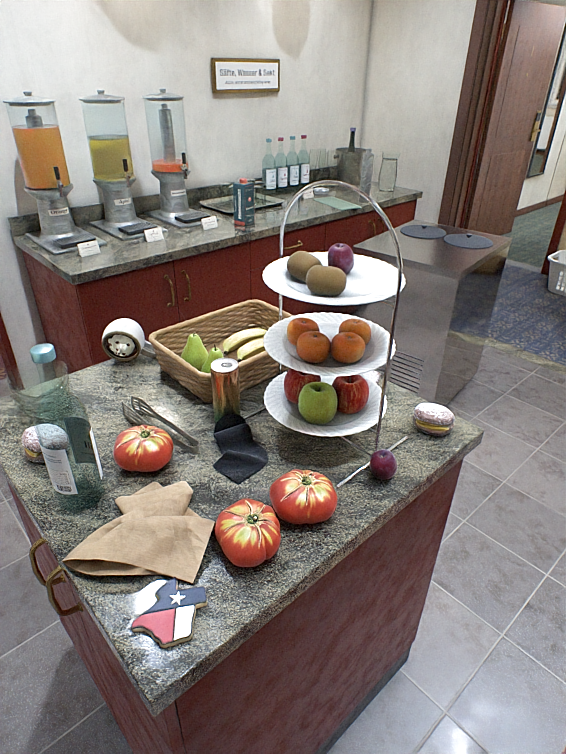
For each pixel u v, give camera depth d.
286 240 2.472
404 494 0.898
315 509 0.800
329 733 1.259
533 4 4.126
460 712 1.411
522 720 1.396
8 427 1.046
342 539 0.810
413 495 0.926
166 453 0.917
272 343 0.934
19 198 2.162
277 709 0.948
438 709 1.417
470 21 2.671
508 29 4.072
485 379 2.913
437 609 1.677
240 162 2.850
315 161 3.234
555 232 4.212
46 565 1.207
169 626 0.672
